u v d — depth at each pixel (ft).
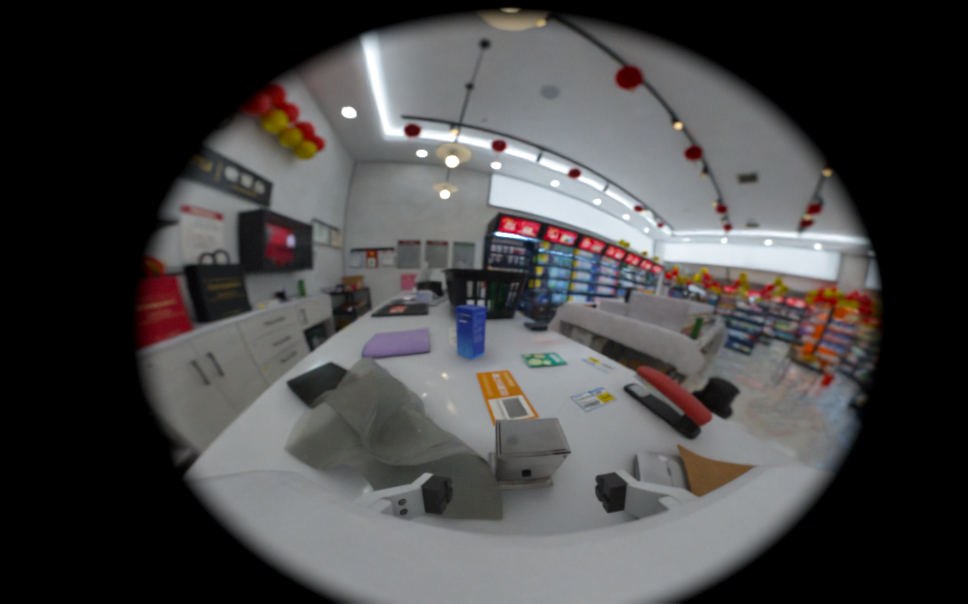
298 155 1.663
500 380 0.924
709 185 4.659
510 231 8.842
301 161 2.063
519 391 0.836
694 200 6.674
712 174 3.789
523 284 2.152
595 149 5.204
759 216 4.482
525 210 9.915
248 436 0.204
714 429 0.437
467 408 0.688
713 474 0.235
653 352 4.017
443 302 3.314
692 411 0.458
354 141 3.439
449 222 8.617
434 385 0.824
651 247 16.542
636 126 3.008
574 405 0.737
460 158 2.451
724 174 3.346
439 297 3.991
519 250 10.770
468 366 1.054
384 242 7.657
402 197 6.987
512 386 0.876
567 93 2.212
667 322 3.889
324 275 5.531
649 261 14.207
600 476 0.186
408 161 6.044
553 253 11.222
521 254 10.549
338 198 5.005
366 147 4.087
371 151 4.480
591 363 1.171
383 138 3.813
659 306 4.090
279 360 2.303
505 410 0.693
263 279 2.402
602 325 5.689
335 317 6.665
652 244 16.446
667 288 4.358
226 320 1.085
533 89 2.203
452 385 0.844
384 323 1.756
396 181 6.418
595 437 0.535
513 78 1.765
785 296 8.100
